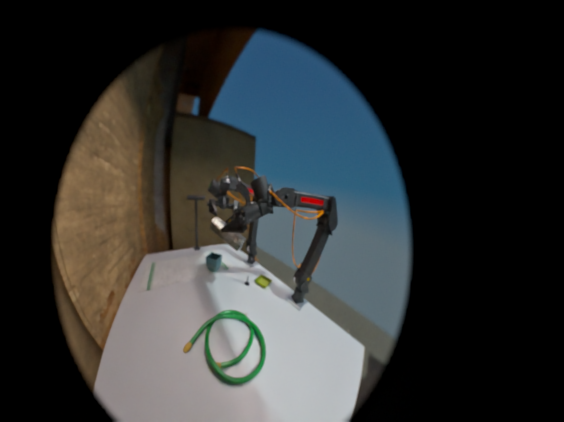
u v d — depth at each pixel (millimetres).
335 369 175
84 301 163
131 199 648
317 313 399
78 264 157
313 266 396
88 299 187
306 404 130
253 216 361
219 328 361
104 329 234
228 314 391
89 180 187
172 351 256
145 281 512
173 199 1658
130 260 631
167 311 386
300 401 142
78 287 146
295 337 318
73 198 120
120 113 244
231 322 388
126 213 579
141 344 238
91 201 220
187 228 1927
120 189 460
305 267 411
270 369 235
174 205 1696
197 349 281
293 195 325
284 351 279
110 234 382
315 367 207
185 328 339
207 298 491
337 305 1260
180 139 1384
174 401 143
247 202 357
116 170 380
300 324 364
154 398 131
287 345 296
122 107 238
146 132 837
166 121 1298
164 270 642
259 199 349
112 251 403
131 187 624
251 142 1991
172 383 179
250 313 431
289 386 184
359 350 181
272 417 127
